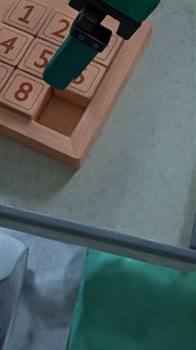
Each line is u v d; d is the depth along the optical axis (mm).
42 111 701
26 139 679
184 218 659
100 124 686
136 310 885
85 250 943
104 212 661
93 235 643
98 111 686
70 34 531
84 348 876
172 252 636
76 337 881
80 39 531
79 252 942
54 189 670
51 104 704
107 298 887
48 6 733
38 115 694
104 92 695
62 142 671
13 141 691
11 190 669
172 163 682
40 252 942
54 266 934
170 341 880
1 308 903
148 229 654
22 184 672
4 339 887
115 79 701
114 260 889
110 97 692
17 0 736
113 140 693
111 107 700
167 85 720
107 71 705
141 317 885
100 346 877
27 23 724
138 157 685
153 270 888
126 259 890
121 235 642
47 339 892
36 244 946
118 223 656
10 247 905
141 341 880
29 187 671
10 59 705
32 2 735
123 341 880
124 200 666
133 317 886
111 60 709
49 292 918
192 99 713
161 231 653
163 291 884
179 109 708
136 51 715
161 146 690
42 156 685
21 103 684
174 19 755
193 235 643
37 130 676
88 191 670
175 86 719
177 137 694
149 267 888
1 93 688
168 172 678
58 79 587
